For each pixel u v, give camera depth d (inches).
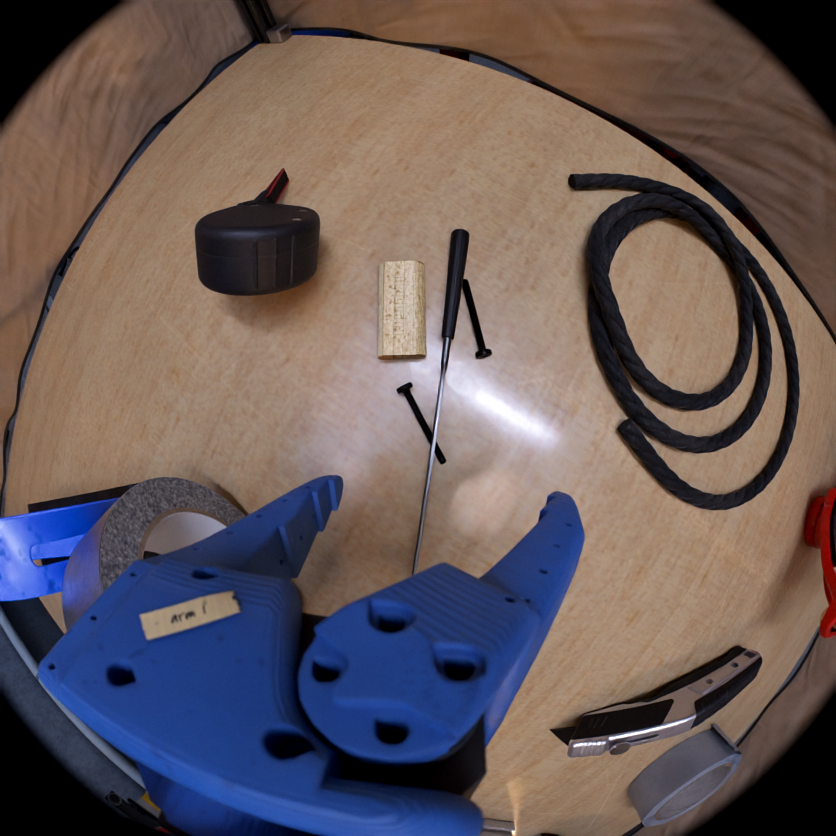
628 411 6.38
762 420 6.25
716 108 4.30
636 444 6.13
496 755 6.18
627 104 6.04
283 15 6.89
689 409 6.16
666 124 5.91
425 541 6.63
